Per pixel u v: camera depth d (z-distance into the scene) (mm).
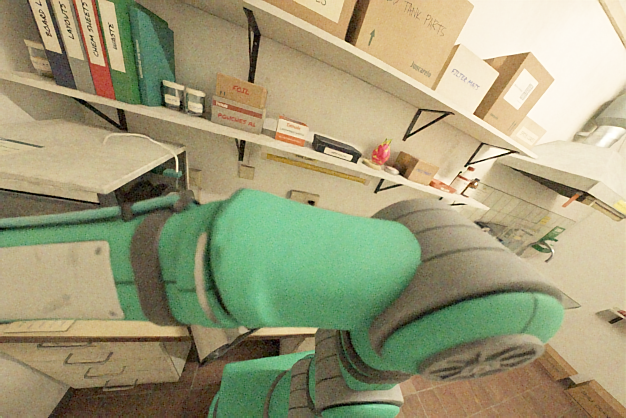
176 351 783
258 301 72
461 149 1011
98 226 92
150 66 477
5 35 406
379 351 99
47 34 370
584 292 1710
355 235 89
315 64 677
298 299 78
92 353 567
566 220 1720
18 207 499
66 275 83
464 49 547
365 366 135
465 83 610
